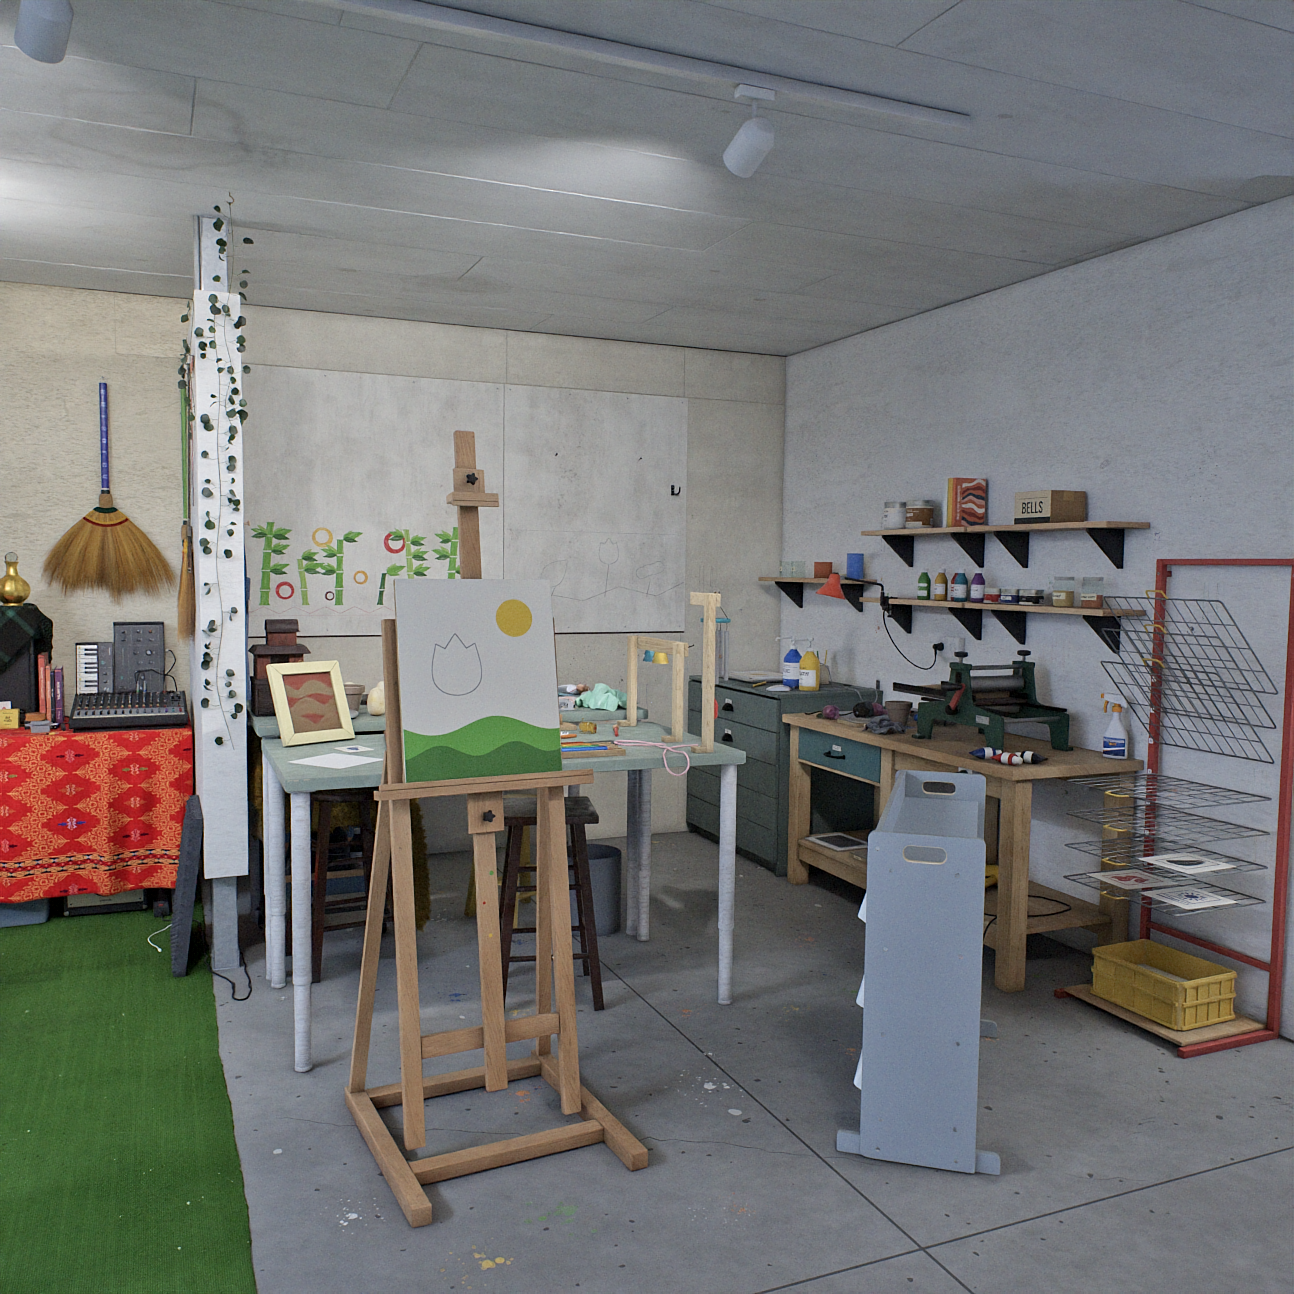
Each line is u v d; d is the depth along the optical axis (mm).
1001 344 4602
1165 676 3886
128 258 4319
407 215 3740
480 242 4043
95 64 2630
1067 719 4133
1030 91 2715
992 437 4661
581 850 3641
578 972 3979
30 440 4778
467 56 2563
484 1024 2772
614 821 5963
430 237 3989
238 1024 3496
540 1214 2493
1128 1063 3296
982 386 4711
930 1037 2680
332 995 3740
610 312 5138
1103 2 2286
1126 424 4020
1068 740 4142
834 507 5749
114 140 3104
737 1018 3590
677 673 3805
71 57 2595
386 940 4292
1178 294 3807
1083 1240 2421
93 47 2544
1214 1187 2636
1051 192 3435
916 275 4423
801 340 5717
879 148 3093
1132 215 3647
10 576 4581
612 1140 2760
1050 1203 2561
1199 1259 2359
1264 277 3513
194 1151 2733
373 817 4272
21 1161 2678
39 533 4816
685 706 6077
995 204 3554
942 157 3155
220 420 3794
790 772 5119
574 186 3436
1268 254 3499
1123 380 4029
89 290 4823
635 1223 2463
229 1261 2306
